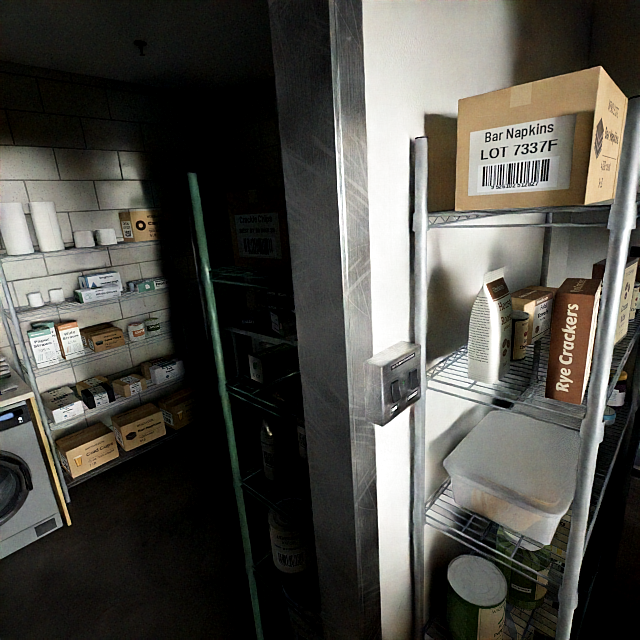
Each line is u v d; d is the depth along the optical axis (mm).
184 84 2959
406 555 1054
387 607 1015
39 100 2473
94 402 2603
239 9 1922
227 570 1998
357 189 677
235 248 1096
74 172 2665
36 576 2039
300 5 605
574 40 1494
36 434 2325
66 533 2309
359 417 782
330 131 625
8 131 2386
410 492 1017
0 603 1905
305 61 625
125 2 1791
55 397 2599
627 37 1583
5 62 2332
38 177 2526
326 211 672
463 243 1035
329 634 1016
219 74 2798
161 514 2406
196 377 3581
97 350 2595
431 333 974
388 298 810
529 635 1333
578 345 705
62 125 2579
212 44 2296
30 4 1754
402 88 742
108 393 2653
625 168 562
